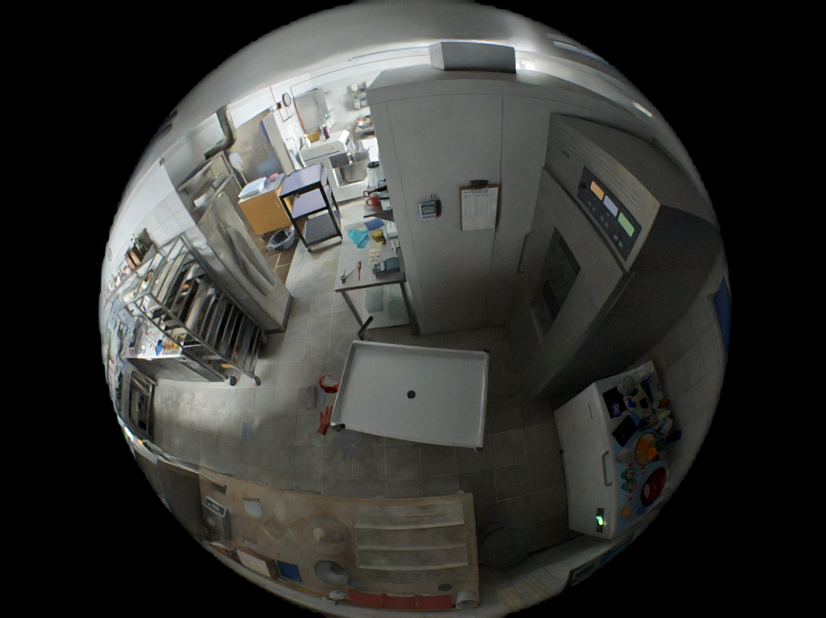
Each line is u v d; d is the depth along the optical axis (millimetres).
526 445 1945
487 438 2039
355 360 1840
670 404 1128
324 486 1934
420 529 1013
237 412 2400
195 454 2086
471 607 572
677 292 838
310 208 3159
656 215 495
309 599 586
